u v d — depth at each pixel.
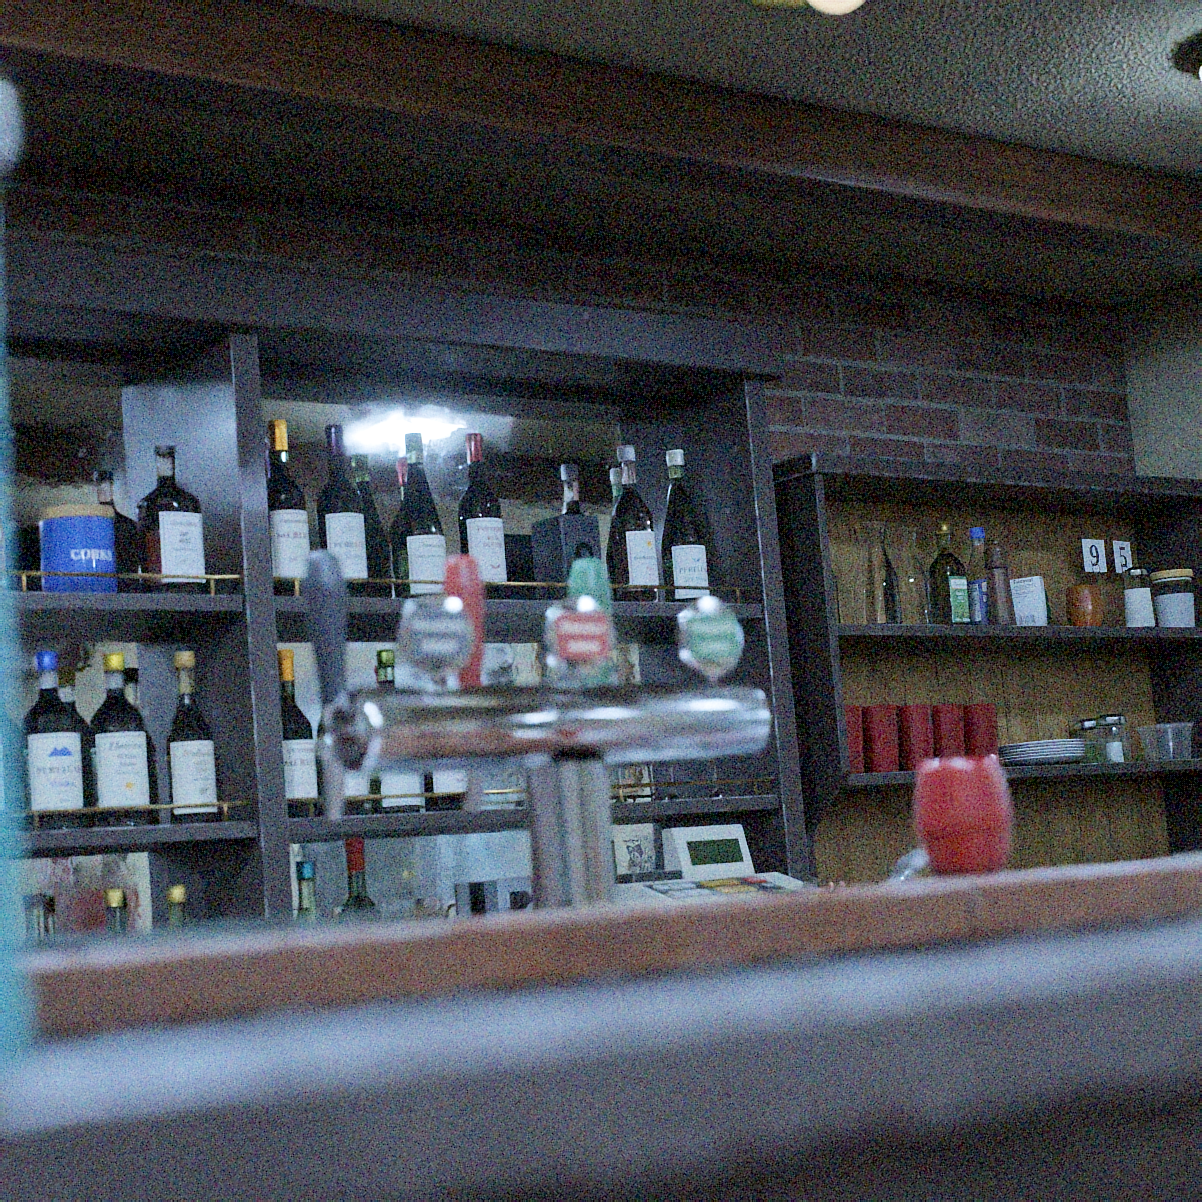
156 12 3.082
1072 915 1.717
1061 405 5.223
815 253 4.716
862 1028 0.582
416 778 3.878
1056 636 4.758
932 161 3.962
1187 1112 0.697
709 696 2.154
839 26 3.476
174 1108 0.467
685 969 1.494
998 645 4.847
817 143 3.800
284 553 3.776
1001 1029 0.612
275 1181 0.478
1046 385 5.204
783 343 4.729
